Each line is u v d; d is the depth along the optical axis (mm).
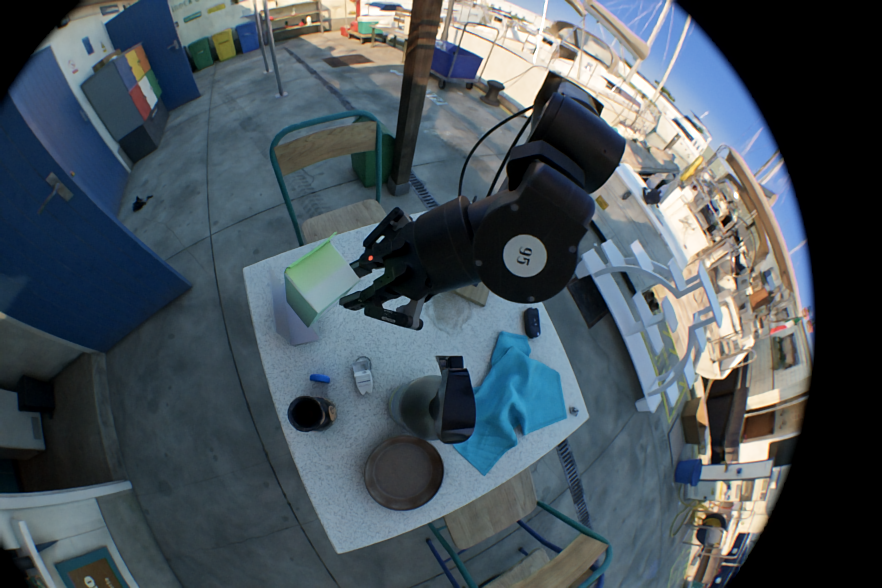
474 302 535
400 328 512
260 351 484
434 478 416
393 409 375
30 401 635
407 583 872
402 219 254
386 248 247
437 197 1580
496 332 520
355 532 385
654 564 662
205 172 1619
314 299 247
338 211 944
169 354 1170
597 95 2474
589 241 1593
